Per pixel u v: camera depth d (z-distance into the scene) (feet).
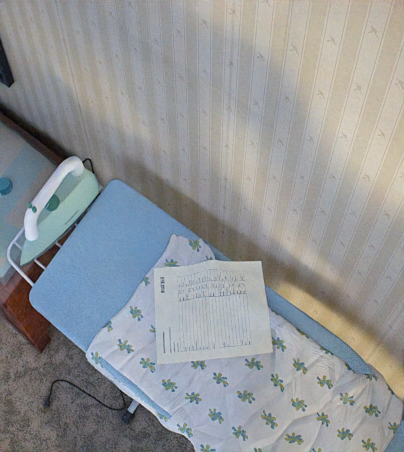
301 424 4.677
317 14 3.225
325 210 4.538
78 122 6.299
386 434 4.622
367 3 2.942
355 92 3.467
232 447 4.608
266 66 3.821
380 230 4.254
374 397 4.734
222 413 4.722
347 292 5.185
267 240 5.466
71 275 5.173
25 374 7.769
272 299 5.074
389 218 4.088
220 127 4.667
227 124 4.577
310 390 4.778
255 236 5.561
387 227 4.174
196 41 4.092
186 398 4.770
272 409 4.727
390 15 2.898
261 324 4.967
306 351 4.897
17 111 7.243
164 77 4.665
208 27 3.905
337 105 3.649
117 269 5.189
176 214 6.343
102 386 7.721
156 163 5.808
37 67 5.992
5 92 7.061
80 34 4.994
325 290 5.419
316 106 3.784
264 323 4.964
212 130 4.770
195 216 6.082
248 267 5.193
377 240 4.363
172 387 4.805
